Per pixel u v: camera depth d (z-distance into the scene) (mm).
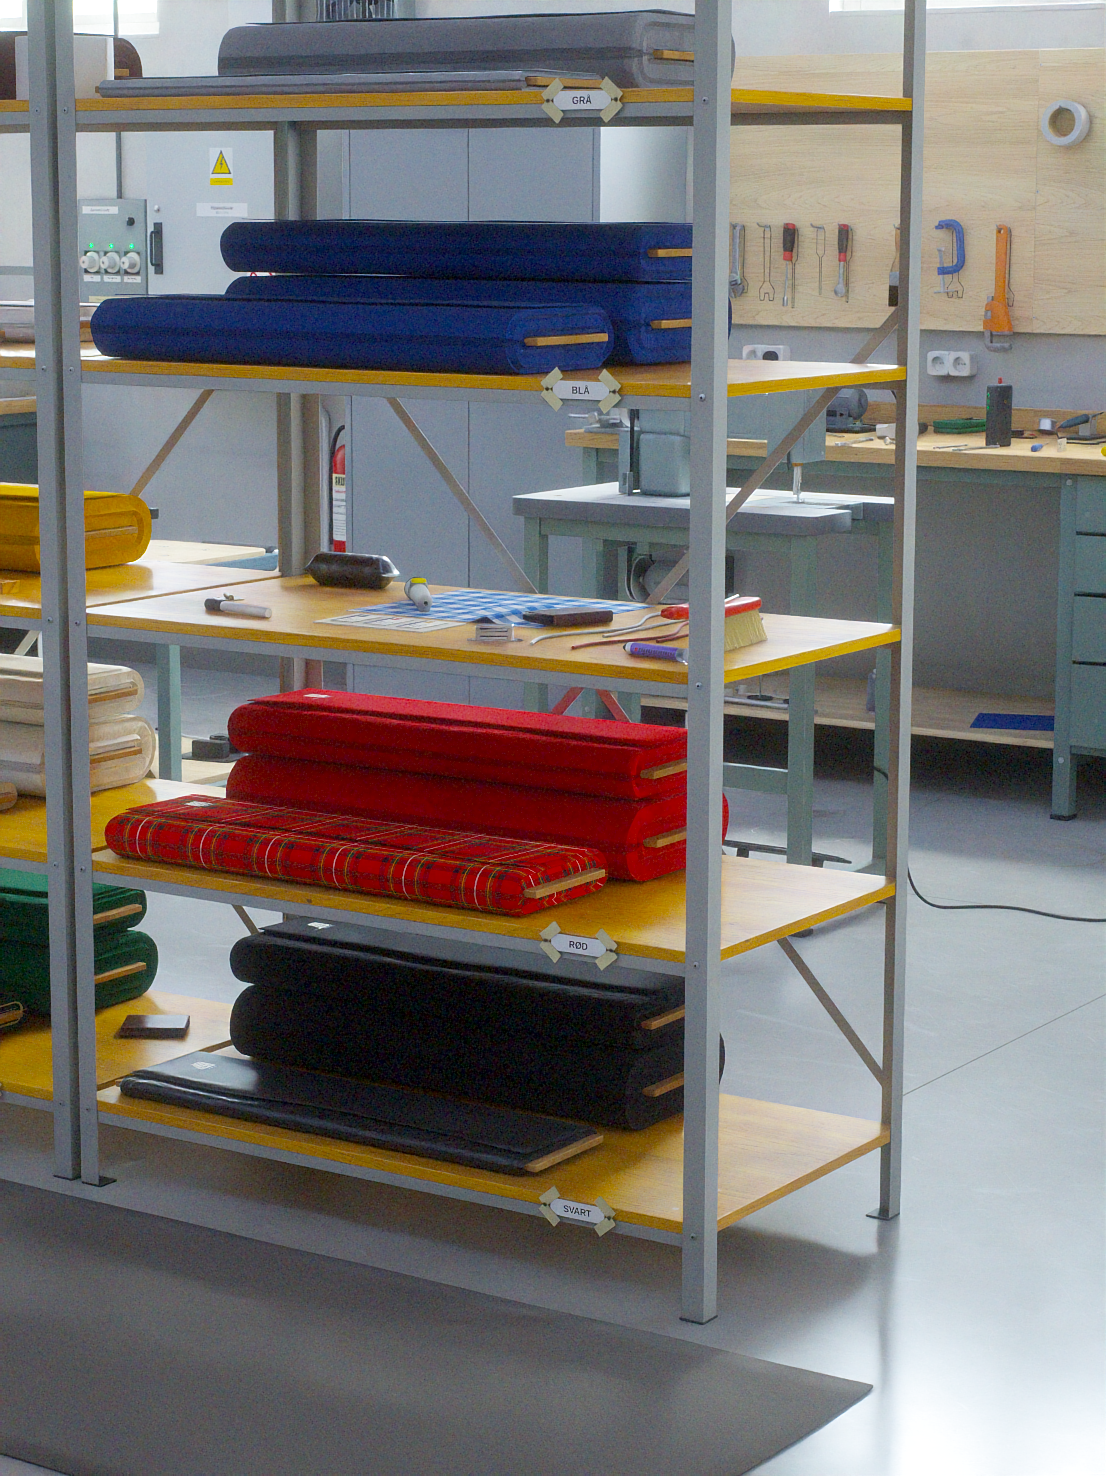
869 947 6543
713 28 4071
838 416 8475
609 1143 4714
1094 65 8300
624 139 8752
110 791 5420
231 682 10044
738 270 8933
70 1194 4919
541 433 8892
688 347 4679
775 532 6506
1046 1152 5148
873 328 8800
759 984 6235
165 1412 4027
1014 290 8513
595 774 4700
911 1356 4244
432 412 9089
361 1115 4742
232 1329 4322
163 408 10251
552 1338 4291
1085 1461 3895
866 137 8693
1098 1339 4309
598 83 4411
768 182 8880
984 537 8700
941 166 8581
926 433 8424
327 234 4837
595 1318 4384
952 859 7408
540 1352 4239
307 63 4785
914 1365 4212
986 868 7311
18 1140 5197
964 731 8040
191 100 4559
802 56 8767
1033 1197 4917
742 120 4706
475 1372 4167
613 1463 3870
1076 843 7595
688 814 4256
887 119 4576
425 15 9480
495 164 8853
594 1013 4764
